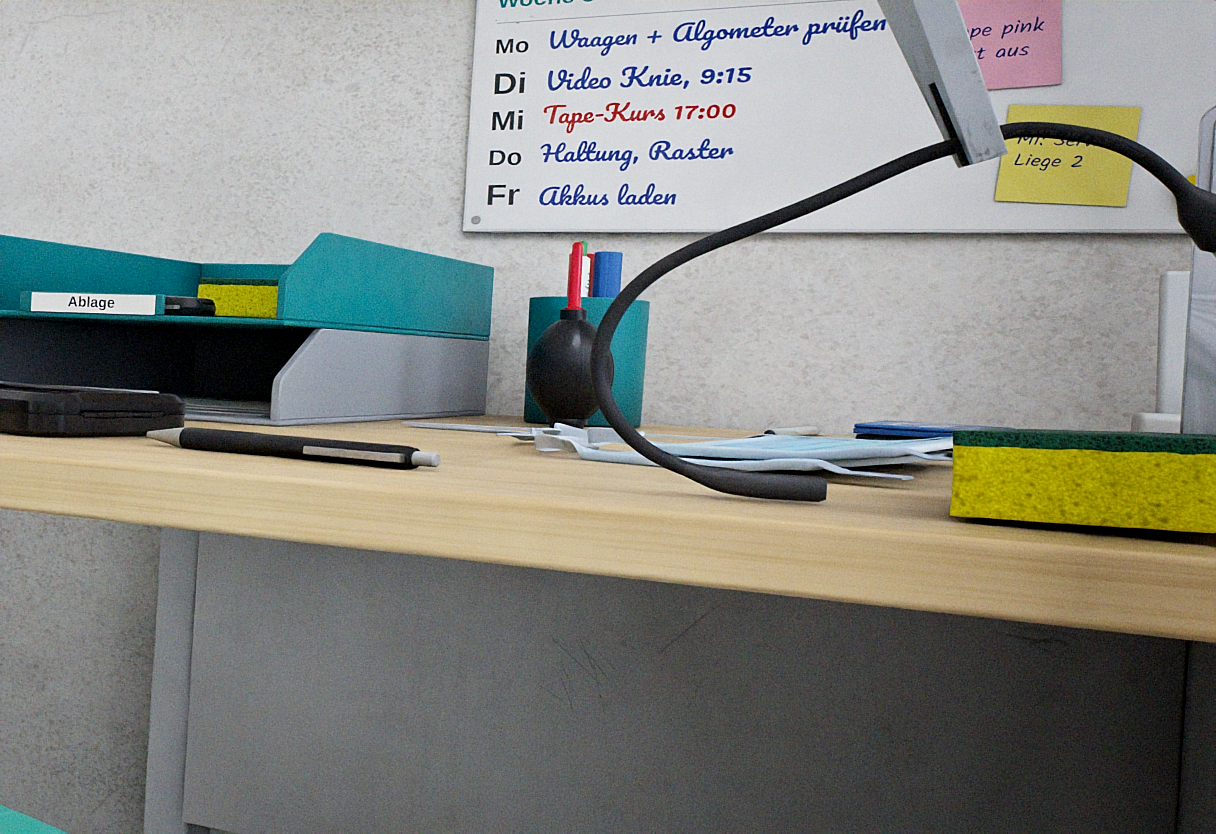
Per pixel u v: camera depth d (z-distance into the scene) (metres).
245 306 0.968
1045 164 0.985
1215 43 0.943
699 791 0.971
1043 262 0.994
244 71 1.283
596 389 0.490
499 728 1.035
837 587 0.414
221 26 1.294
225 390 1.221
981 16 1.005
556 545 0.451
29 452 0.552
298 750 1.107
